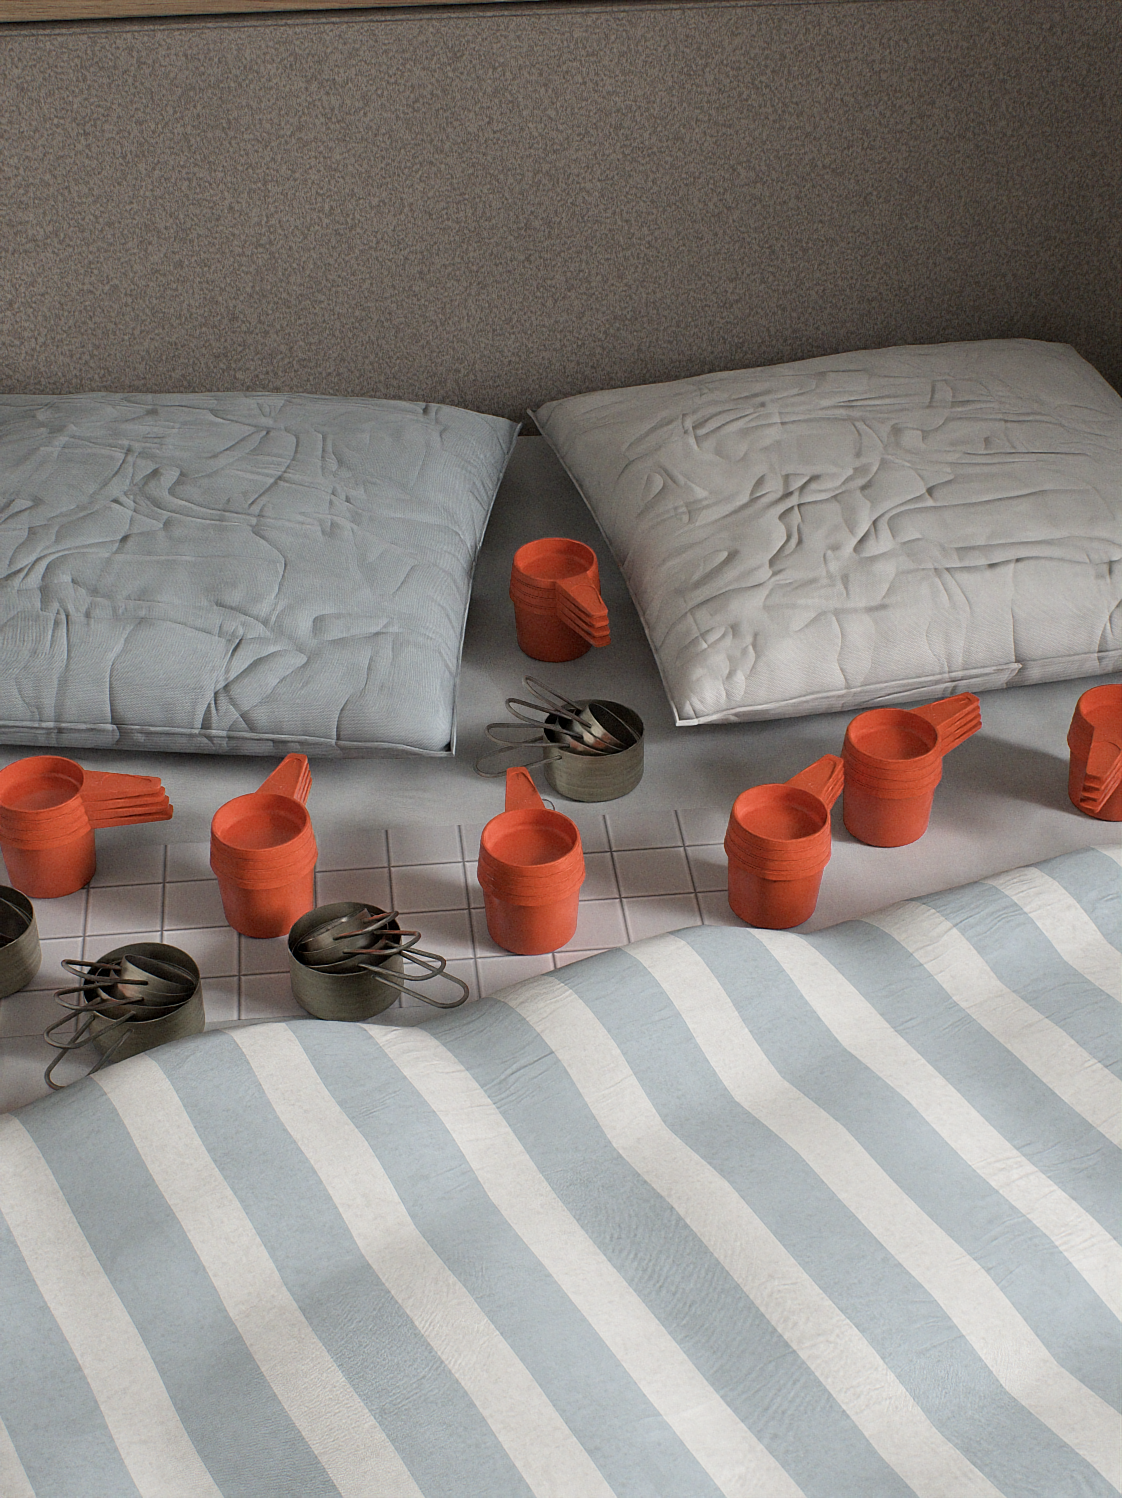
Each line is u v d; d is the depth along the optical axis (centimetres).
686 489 213.3
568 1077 155.9
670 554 207.9
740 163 236.8
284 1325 139.7
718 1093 155.8
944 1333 138.5
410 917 184.8
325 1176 148.6
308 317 241.4
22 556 202.0
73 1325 140.2
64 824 182.6
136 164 230.6
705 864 189.9
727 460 215.5
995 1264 142.2
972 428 218.4
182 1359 138.2
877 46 231.5
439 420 226.6
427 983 178.5
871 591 200.3
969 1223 144.8
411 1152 150.6
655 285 243.9
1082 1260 143.4
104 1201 147.5
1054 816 194.9
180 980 174.5
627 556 213.8
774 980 163.1
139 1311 141.1
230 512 206.8
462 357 246.0
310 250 237.4
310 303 240.5
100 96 226.4
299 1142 150.7
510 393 248.9
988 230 243.8
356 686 193.3
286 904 180.8
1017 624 200.6
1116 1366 137.0
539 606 209.6
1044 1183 148.8
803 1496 130.5
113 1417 134.9
